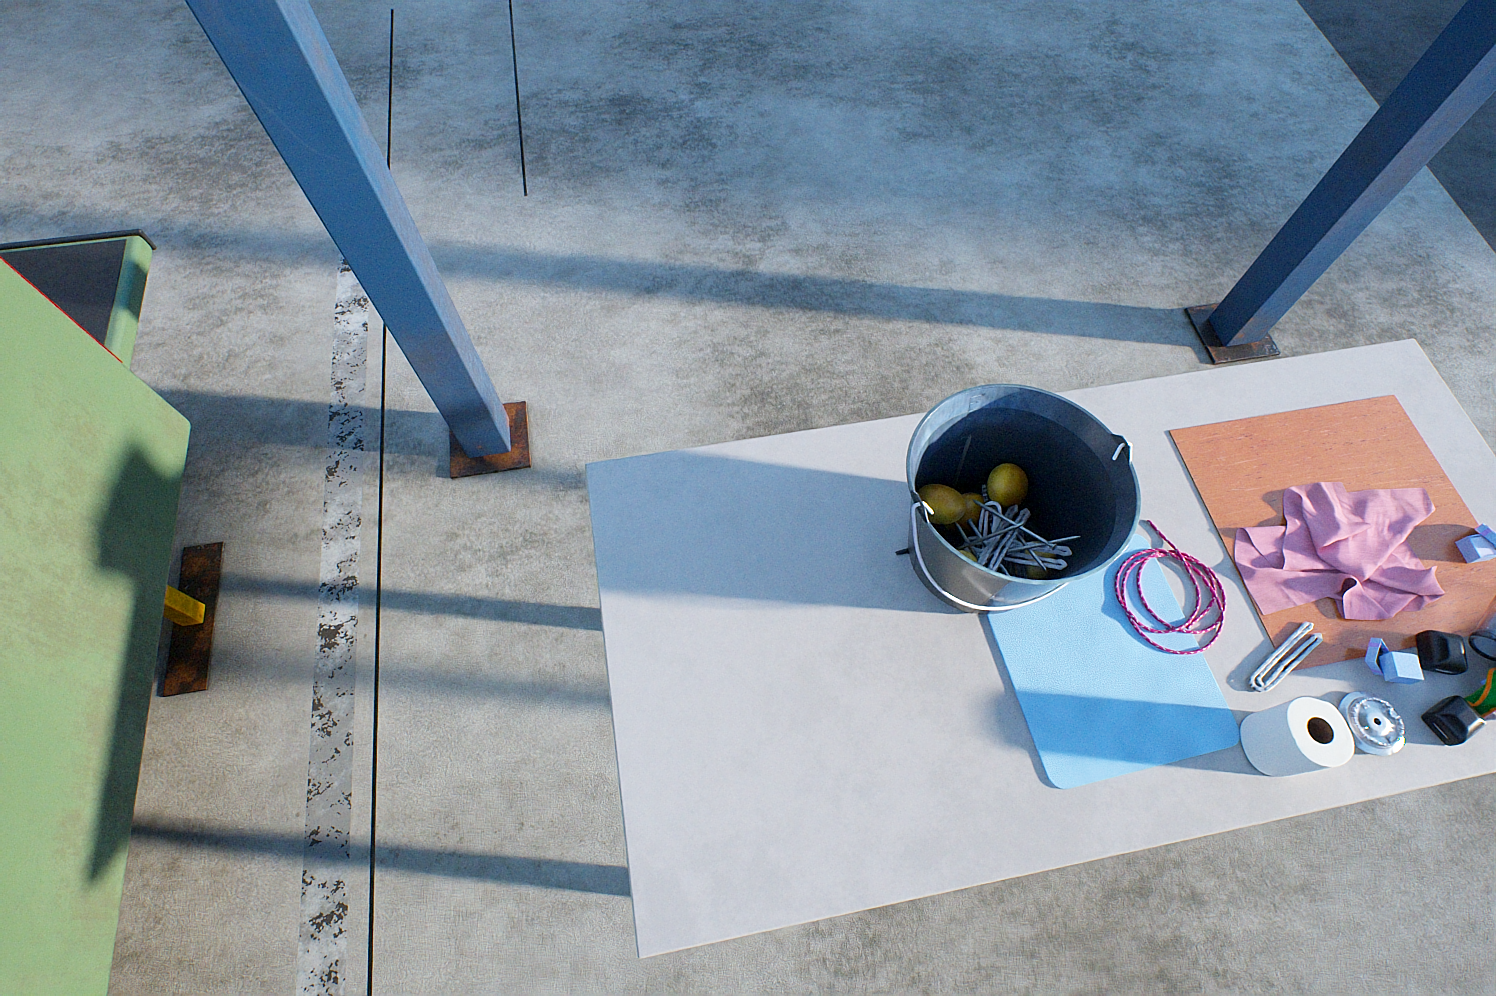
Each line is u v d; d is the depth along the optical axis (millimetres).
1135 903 1761
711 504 1328
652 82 2948
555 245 2578
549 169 2732
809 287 2529
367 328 2407
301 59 1171
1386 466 1395
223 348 2360
